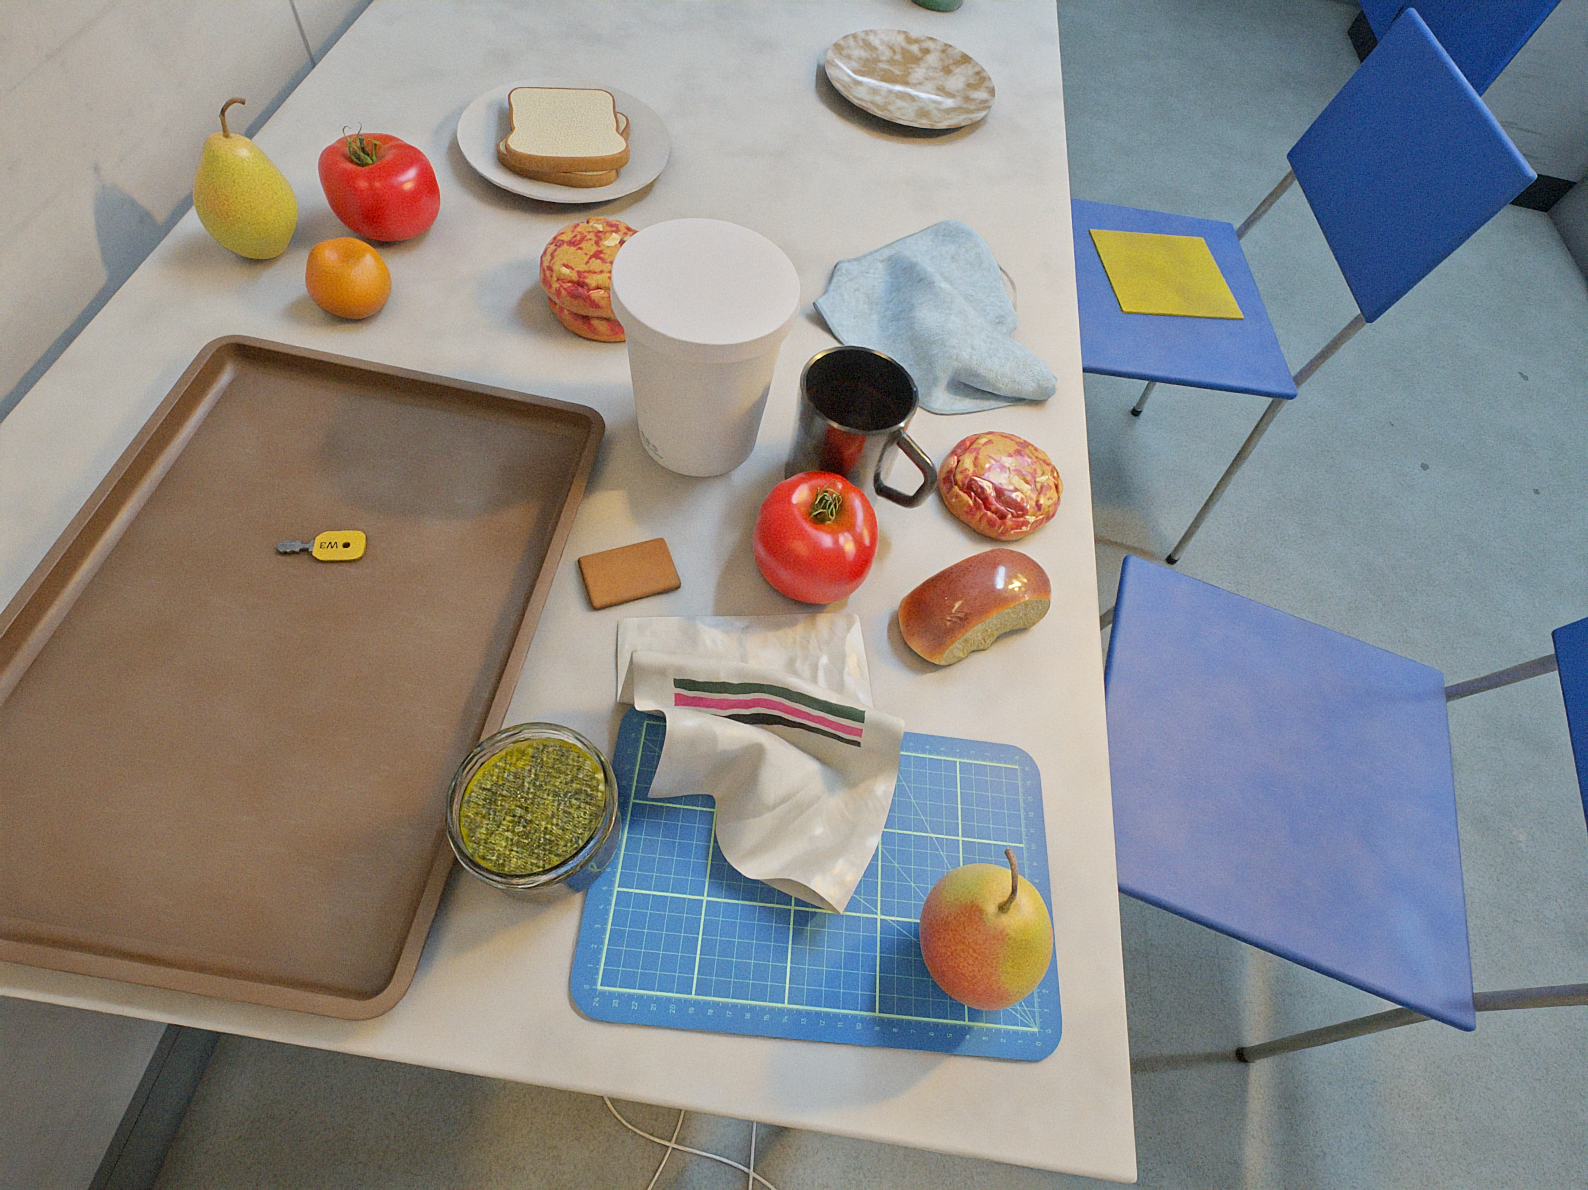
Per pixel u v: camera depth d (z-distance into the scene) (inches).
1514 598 65.73
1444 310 85.26
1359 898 31.85
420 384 23.06
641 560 21.49
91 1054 30.97
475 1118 39.22
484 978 16.33
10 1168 28.10
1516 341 84.16
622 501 22.71
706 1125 40.32
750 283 19.69
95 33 23.22
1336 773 34.57
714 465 23.11
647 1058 16.01
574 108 29.72
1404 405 76.37
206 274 24.90
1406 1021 33.43
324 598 19.91
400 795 17.80
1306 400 74.82
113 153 24.52
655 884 17.58
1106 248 51.46
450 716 18.84
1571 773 57.85
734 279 19.69
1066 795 20.02
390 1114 38.86
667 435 22.07
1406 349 80.89
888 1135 15.90
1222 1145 42.91
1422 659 61.28
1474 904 51.77
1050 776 20.22
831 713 18.19
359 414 22.86
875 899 18.04
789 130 33.14
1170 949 47.76
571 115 29.48
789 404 25.44
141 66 24.91
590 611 20.83
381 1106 38.97
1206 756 34.14
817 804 18.50
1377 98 44.64
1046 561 23.65
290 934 16.17
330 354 22.95
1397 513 68.90
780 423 24.98
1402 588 64.65
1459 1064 46.63
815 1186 39.65
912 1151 40.92
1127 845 31.68
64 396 21.99
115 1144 33.38
